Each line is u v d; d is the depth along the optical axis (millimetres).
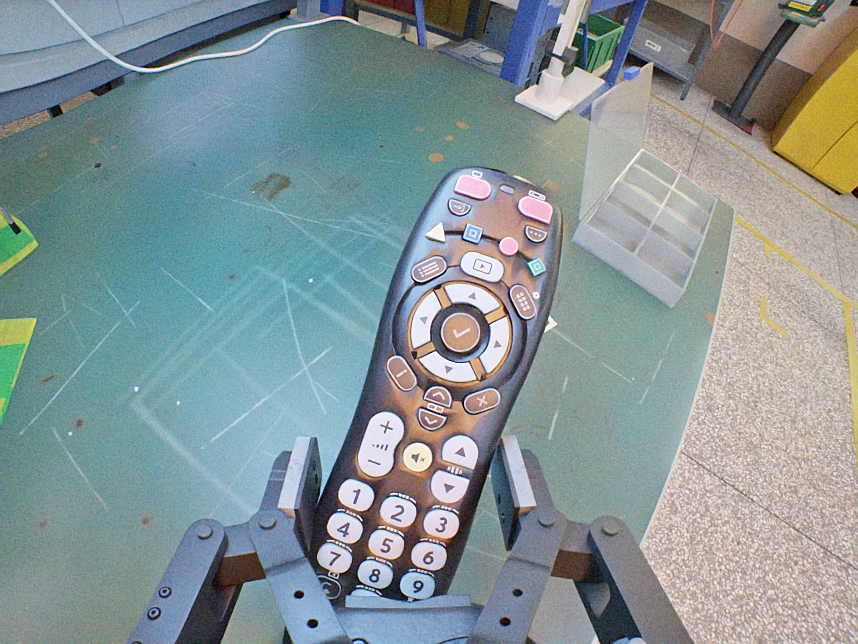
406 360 155
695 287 409
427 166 449
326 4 697
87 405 258
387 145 461
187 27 625
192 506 237
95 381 269
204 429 267
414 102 523
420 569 144
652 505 277
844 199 2390
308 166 425
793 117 2341
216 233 361
